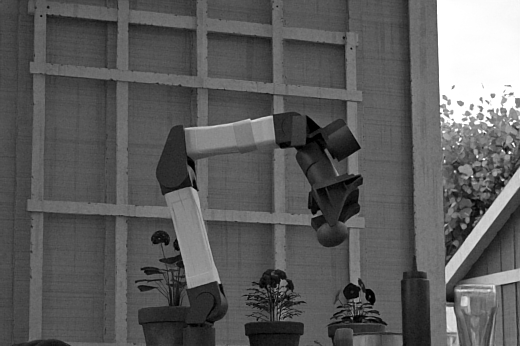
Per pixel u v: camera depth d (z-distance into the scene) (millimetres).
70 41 4310
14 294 4112
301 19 4609
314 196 2937
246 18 4538
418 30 4734
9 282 4130
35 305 4102
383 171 4635
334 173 2995
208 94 4450
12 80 4225
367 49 4682
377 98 4668
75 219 4231
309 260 4490
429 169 4669
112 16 4332
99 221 4257
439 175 4679
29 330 4086
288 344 3344
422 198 4643
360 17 4670
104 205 4215
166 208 4285
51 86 4266
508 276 17593
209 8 4495
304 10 4618
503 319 17696
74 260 4211
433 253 4627
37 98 4198
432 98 4714
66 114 4270
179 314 3232
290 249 4472
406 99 4707
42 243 4137
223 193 4417
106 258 4229
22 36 4238
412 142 4664
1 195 4160
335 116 4601
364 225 4520
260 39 4544
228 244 4398
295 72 4572
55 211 4157
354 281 4486
